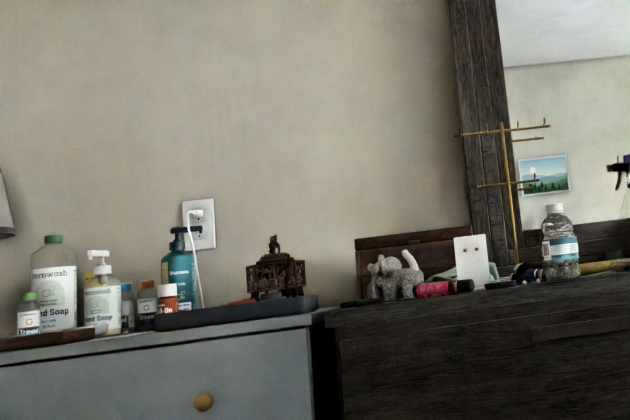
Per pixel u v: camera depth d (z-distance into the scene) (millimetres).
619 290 1387
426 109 1941
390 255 1632
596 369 1342
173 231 1752
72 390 1303
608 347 1351
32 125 1854
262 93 1915
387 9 1983
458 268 1496
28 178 1830
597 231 1857
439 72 1962
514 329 1343
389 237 1640
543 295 1378
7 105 1858
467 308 1363
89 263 1805
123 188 1844
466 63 1891
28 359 1306
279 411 1324
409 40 1972
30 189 1826
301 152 1895
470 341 1333
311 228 1862
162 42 1918
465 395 1316
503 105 1897
